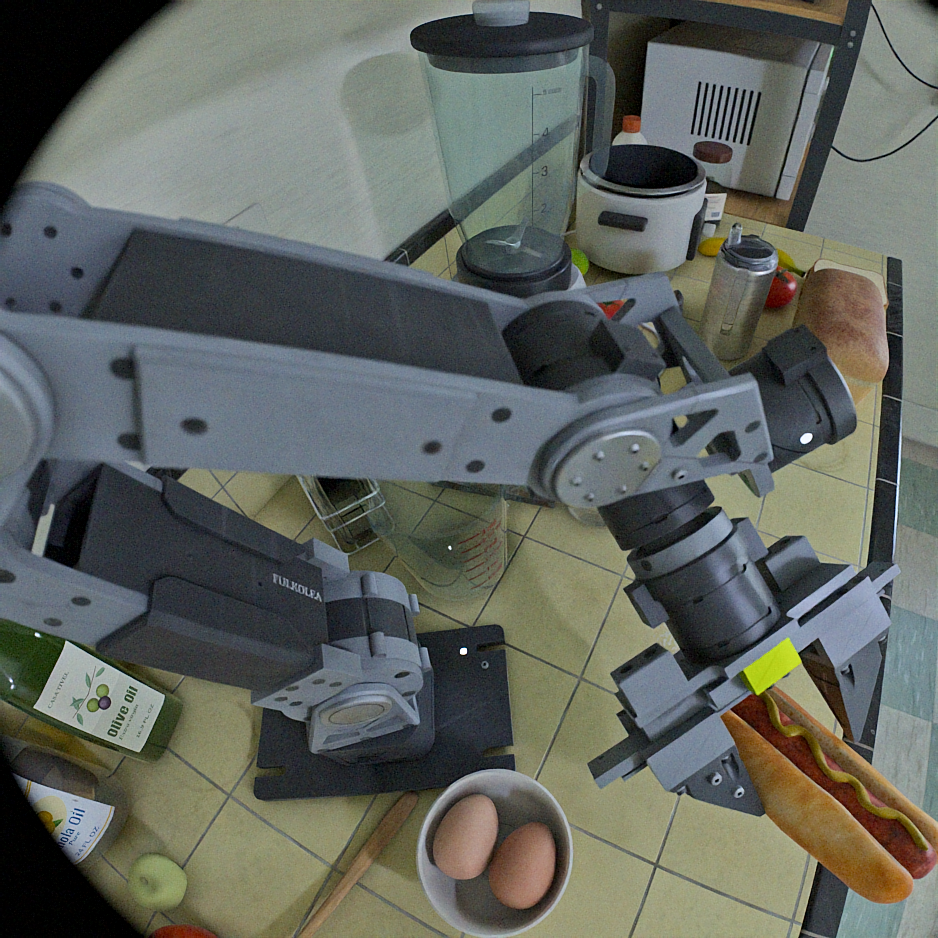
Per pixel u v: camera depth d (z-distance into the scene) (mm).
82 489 194
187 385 115
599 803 394
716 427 194
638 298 227
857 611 268
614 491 200
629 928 342
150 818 376
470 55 361
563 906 351
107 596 168
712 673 256
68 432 117
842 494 571
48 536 186
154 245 135
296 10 393
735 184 1023
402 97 553
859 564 518
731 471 223
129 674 373
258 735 422
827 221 1450
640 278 222
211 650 206
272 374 122
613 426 174
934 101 1103
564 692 447
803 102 860
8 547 137
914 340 1582
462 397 148
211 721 428
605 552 529
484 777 362
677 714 261
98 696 338
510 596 501
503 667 450
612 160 821
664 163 819
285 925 338
